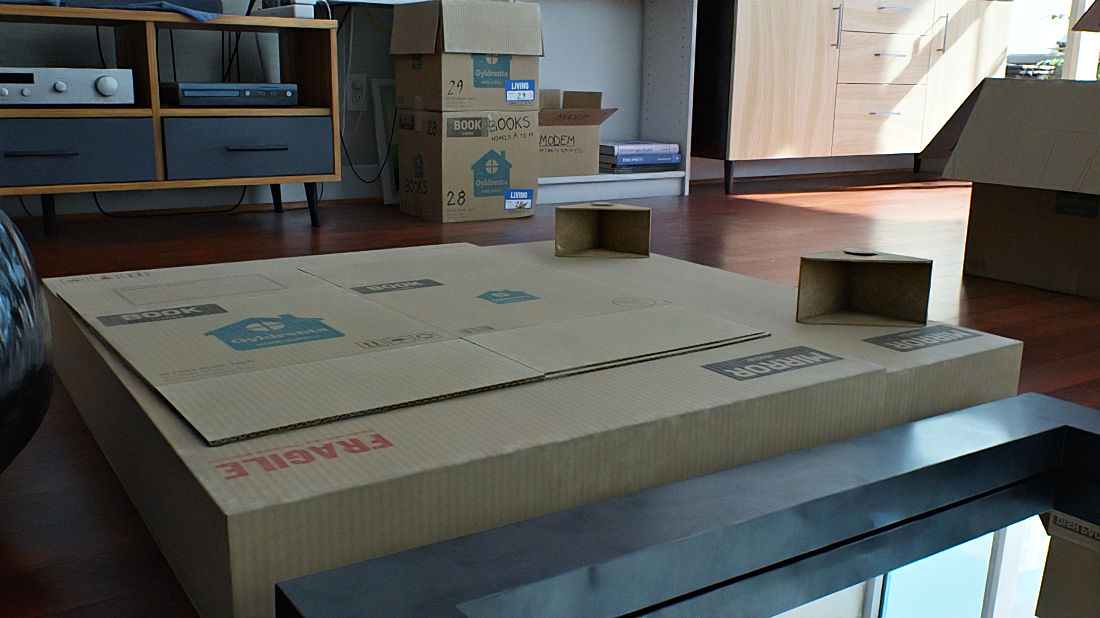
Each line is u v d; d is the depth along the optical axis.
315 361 0.964
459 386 0.894
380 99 3.142
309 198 2.661
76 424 1.149
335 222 2.763
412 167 2.907
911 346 1.119
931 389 1.066
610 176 3.366
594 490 0.817
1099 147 1.817
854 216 3.070
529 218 2.906
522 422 0.824
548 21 3.422
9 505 0.933
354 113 3.142
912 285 1.219
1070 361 1.484
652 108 3.657
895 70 3.879
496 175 2.841
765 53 3.479
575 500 0.807
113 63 2.729
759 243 2.524
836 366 1.003
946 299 1.900
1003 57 4.251
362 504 0.698
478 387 0.893
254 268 1.461
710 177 4.018
